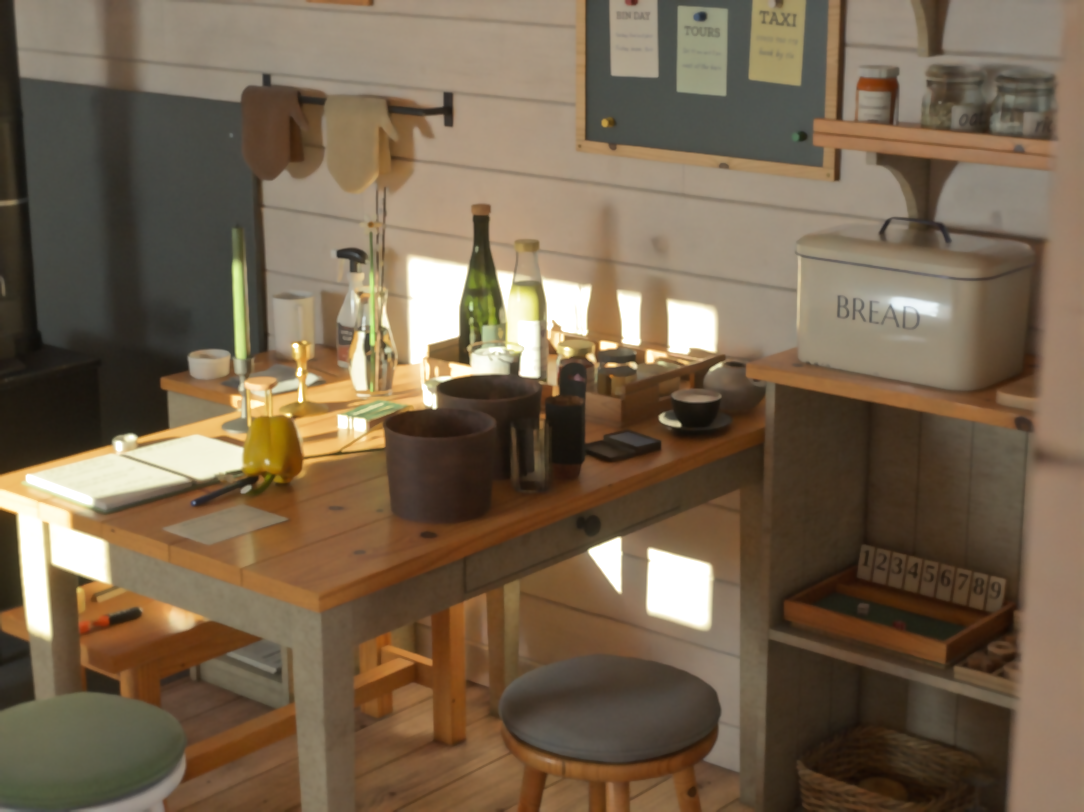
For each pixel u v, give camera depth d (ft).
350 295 13.449
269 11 13.877
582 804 12.165
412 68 13.119
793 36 11.170
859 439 11.305
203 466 10.331
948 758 11.316
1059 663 2.037
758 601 11.740
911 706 11.581
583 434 10.150
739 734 12.504
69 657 10.426
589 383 11.457
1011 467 10.839
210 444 10.710
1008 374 10.125
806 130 11.244
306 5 13.634
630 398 11.109
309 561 9.052
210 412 13.155
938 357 9.933
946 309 9.844
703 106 11.661
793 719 11.281
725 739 12.586
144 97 14.779
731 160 11.589
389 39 13.199
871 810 10.824
